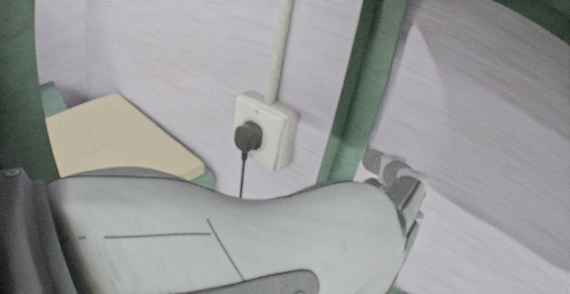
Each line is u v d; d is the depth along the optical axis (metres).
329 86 0.361
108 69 0.818
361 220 0.062
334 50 0.338
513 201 0.249
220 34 0.446
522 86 0.210
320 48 0.348
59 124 0.559
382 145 0.343
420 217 0.110
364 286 0.062
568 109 0.176
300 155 0.430
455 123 0.275
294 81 0.391
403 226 0.072
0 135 0.069
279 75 0.393
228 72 0.464
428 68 0.275
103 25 0.761
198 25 0.471
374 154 0.137
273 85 0.395
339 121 0.331
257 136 0.405
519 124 0.224
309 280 0.051
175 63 0.551
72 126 0.563
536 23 0.163
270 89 0.398
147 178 0.051
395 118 0.320
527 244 0.243
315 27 0.341
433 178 0.312
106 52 0.794
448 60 0.257
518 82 0.212
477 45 0.230
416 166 0.322
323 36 0.339
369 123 0.326
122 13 0.648
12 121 0.073
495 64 0.224
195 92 0.539
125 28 0.657
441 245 0.329
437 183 0.311
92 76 0.967
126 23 0.646
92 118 0.605
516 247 0.255
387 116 0.326
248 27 0.406
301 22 0.350
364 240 0.060
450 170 0.295
